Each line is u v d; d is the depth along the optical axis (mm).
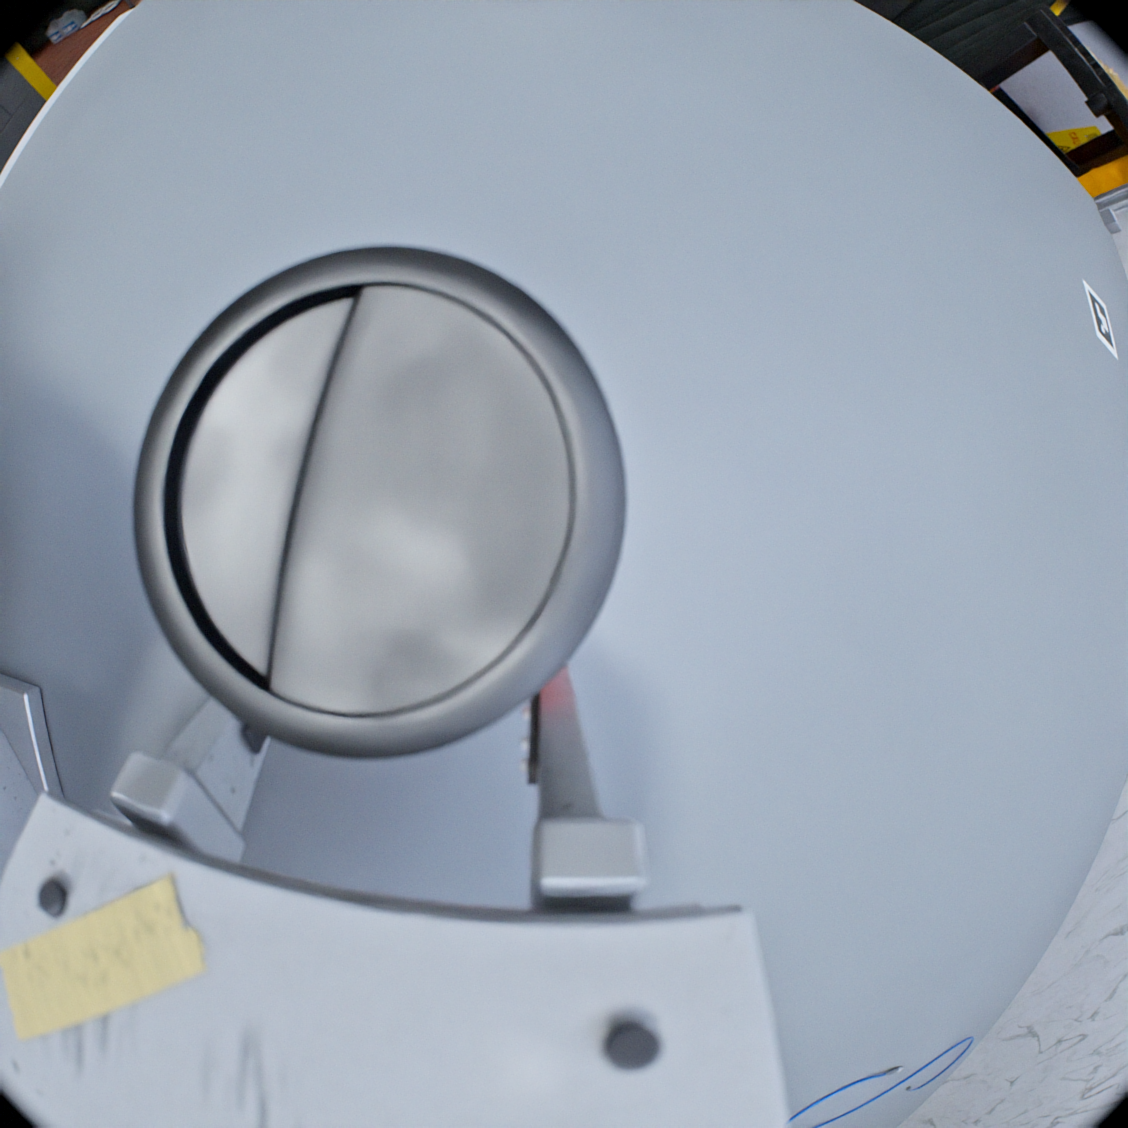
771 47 186
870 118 199
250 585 67
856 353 205
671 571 199
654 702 202
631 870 59
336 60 153
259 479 66
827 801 221
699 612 202
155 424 58
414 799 191
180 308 159
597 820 66
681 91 182
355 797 187
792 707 212
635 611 198
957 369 216
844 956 240
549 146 177
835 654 214
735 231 192
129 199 143
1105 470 255
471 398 67
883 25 197
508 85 170
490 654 70
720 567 202
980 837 252
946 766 235
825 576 210
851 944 239
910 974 261
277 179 159
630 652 199
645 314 190
